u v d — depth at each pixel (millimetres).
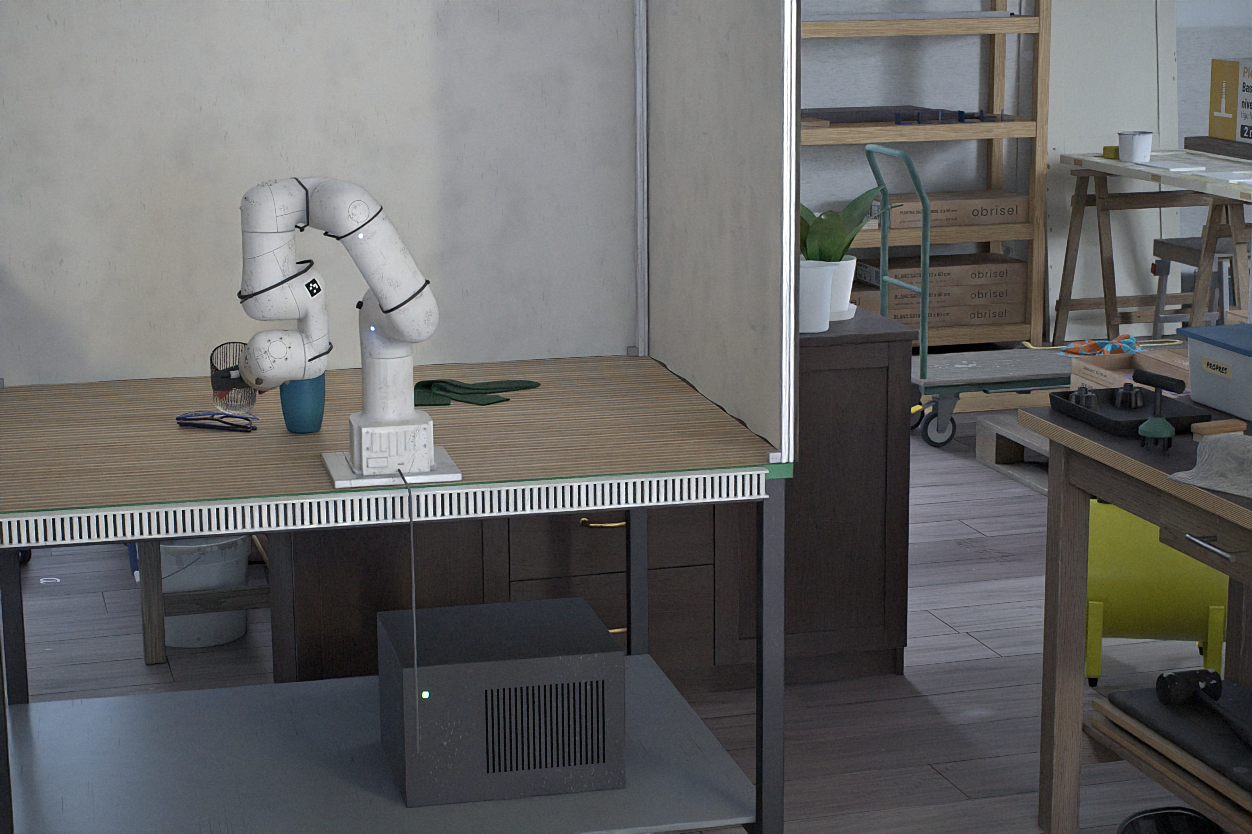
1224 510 3587
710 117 4074
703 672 5173
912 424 7842
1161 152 9284
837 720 5001
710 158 4088
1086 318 9528
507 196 4513
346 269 4474
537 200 4530
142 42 4305
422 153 4460
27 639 5627
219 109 4355
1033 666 5352
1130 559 5130
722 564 5099
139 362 4422
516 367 4510
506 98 4474
